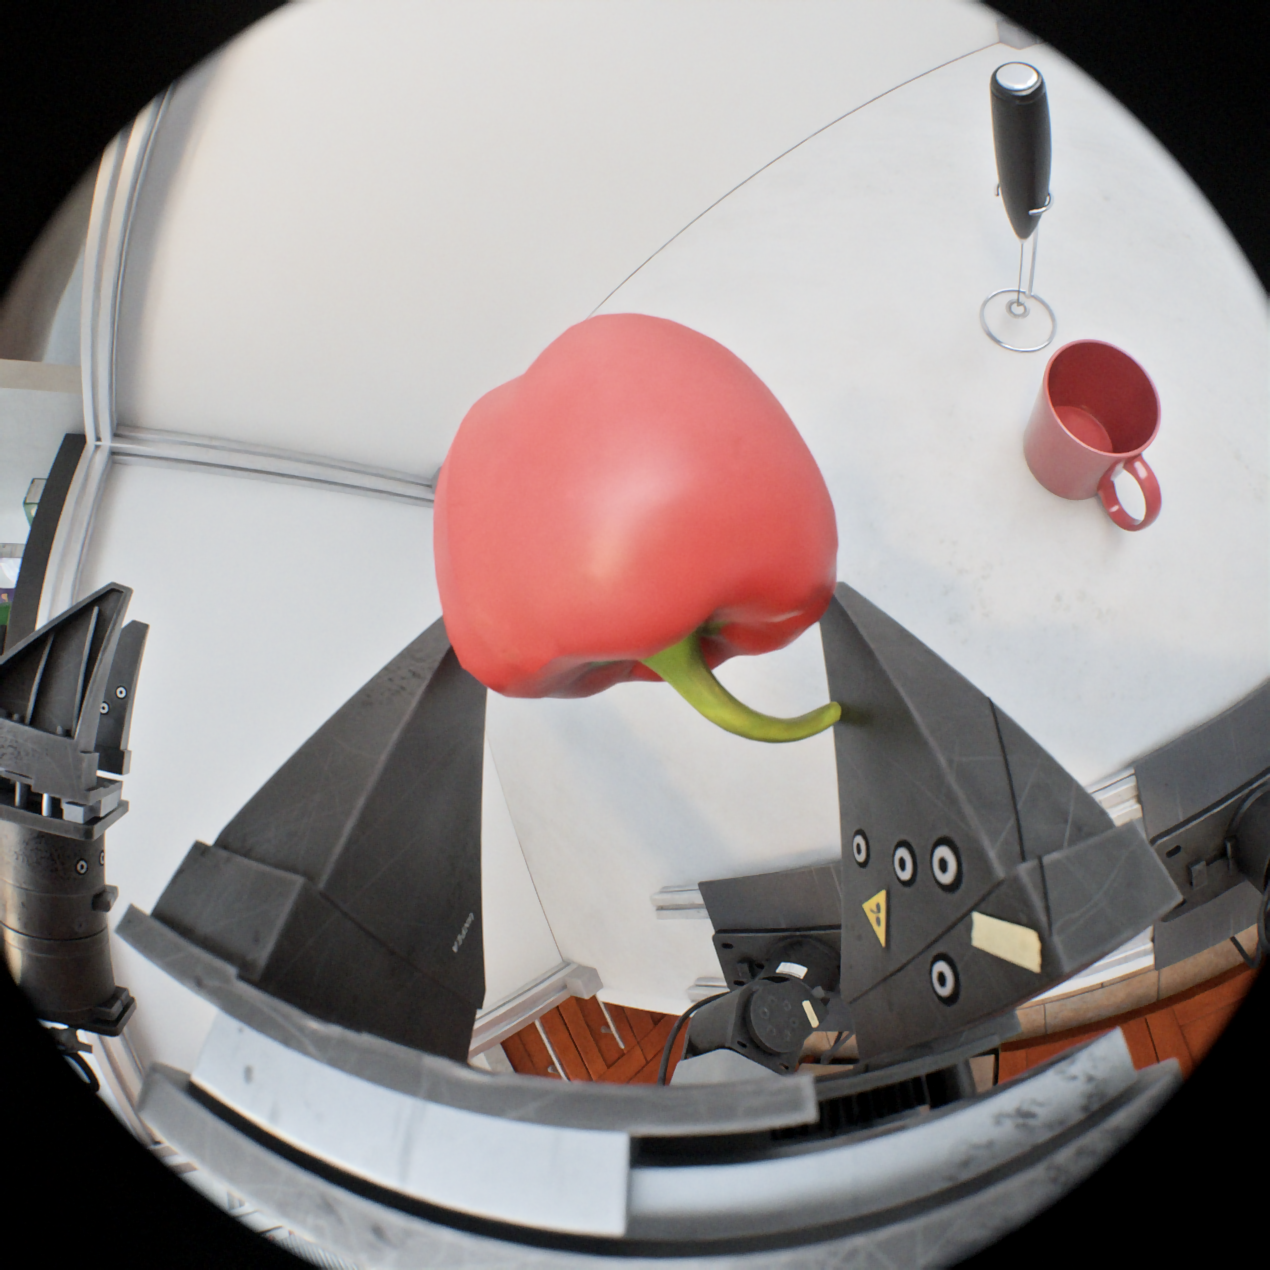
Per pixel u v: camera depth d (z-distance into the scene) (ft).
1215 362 0.376
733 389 0.179
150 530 1.192
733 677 1.344
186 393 1.158
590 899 1.733
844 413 1.111
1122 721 0.648
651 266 1.552
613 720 1.651
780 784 1.235
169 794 0.983
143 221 0.478
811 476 0.185
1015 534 0.837
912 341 0.961
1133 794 0.556
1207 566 0.490
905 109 0.769
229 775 1.198
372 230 1.028
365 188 0.868
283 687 1.510
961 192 0.756
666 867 1.486
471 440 0.223
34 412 1.294
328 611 1.803
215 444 1.437
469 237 1.220
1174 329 0.443
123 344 0.778
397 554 2.230
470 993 0.231
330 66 0.416
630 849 1.593
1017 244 0.695
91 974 0.194
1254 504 0.370
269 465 1.657
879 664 0.234
